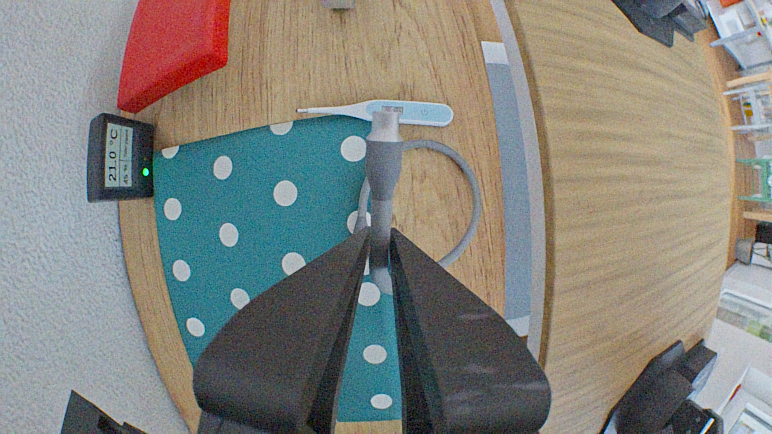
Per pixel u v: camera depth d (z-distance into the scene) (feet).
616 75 0.623
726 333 2.017
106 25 0.473
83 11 0.303
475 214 0.709
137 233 0.752
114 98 0.679
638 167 0.654
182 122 0.725
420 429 0.218
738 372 1.089
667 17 0.563
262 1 0.692
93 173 0.455
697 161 0.662
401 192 0.770
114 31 0.539
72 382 0.330
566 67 0.619
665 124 0.643
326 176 0.758
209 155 0.737
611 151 0.646
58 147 0.407
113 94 0.666
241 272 0.775
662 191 0.665
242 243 0.767
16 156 0.205
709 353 0.650
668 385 0.626
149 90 0.514
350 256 0.266
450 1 0.716
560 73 0.621
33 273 0.286
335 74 0.733
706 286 0.729
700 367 0.618
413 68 0.738
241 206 0.757
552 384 0.711
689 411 0.443
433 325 0.179
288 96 0.734
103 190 0.485
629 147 0.647
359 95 0.741
